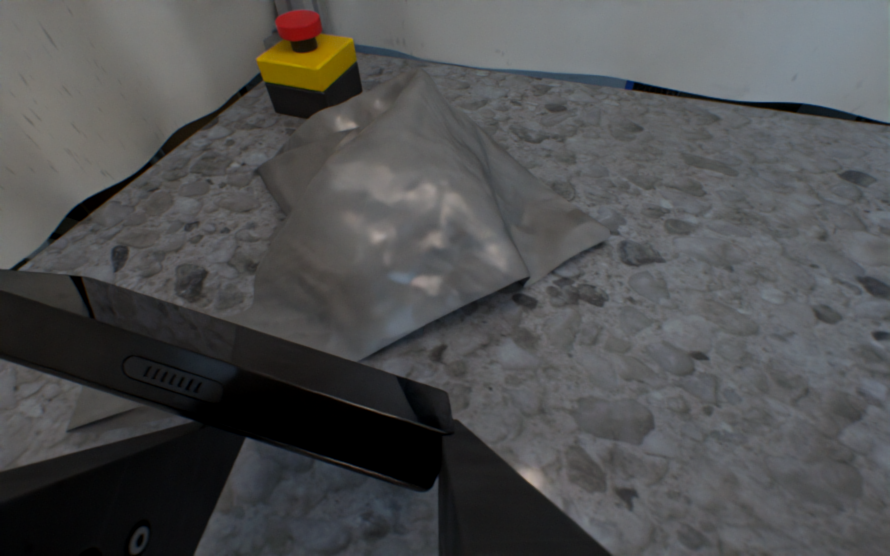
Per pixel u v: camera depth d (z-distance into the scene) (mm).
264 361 130
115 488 85
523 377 238
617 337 251
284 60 379
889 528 186
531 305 268
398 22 476
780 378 231
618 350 246
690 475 203
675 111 399
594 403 227
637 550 185
